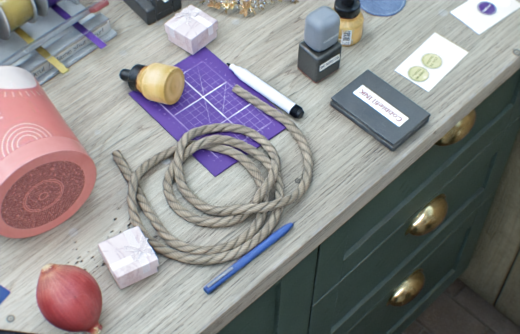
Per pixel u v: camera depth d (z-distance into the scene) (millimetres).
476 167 1610
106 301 1082
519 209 1843
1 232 1084
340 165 1204
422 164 1401
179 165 1175
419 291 1729
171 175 1178
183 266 1112
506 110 1549
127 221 1148
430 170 1449
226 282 1100
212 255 1108
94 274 1103
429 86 1286
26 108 1077
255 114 1248
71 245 1126
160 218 1152
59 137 1063
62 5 1362
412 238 1607
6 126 1055
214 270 1110
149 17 1336
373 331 1807
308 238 1139
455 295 2138
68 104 1257
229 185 1183
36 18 1282
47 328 1059
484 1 1388
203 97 1264
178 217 1153
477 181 1705
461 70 1306
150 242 1118
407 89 1283
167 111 1249
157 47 1322
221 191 1177
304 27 1350
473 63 1315
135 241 1092
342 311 1561
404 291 1707
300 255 1149
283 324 1347
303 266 1259
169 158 1206
